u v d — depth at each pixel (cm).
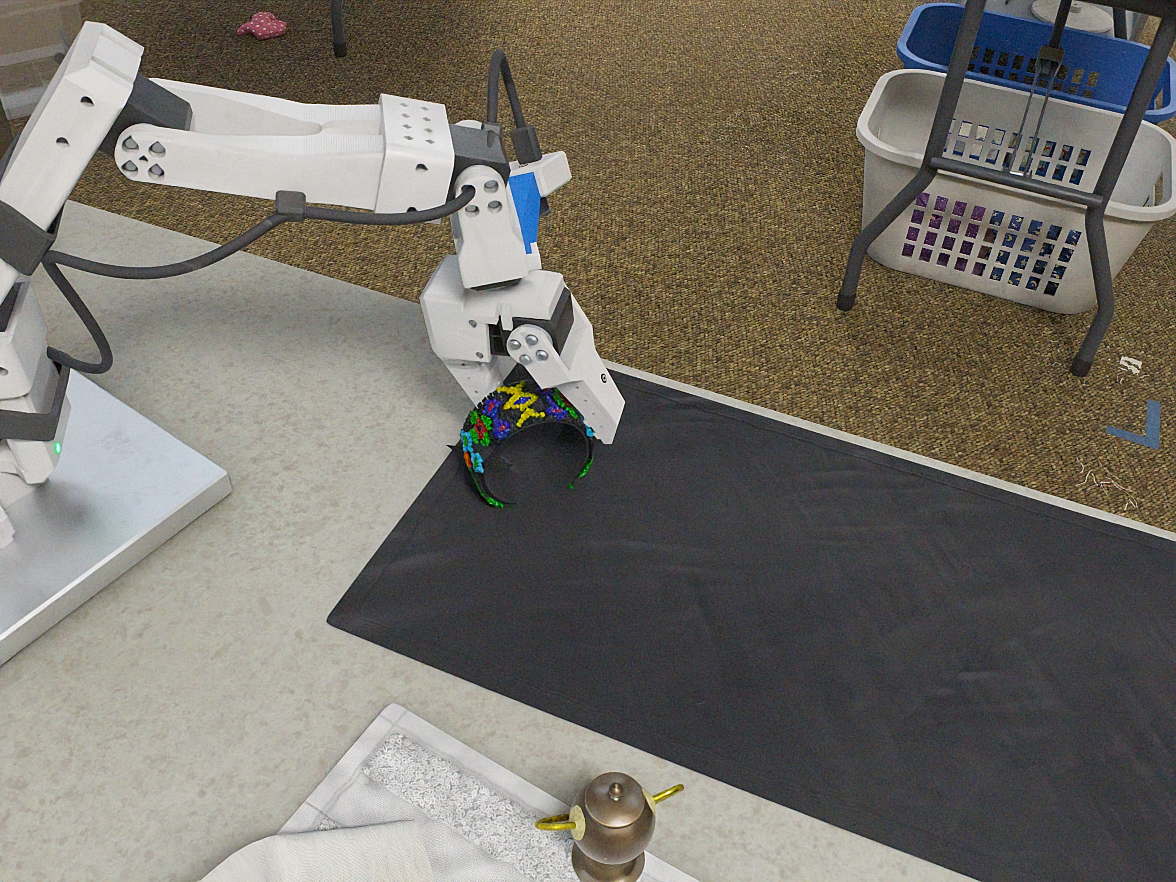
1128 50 229.0
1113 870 43.1
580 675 49.2
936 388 180.7
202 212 211.4
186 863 41.9
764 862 43.1
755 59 275.1
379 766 45.0
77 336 65.8
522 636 50.7
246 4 289.3
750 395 177.3
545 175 52.9
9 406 47.6
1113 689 49.7
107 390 62.3
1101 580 54.6
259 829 43.2
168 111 41.7
